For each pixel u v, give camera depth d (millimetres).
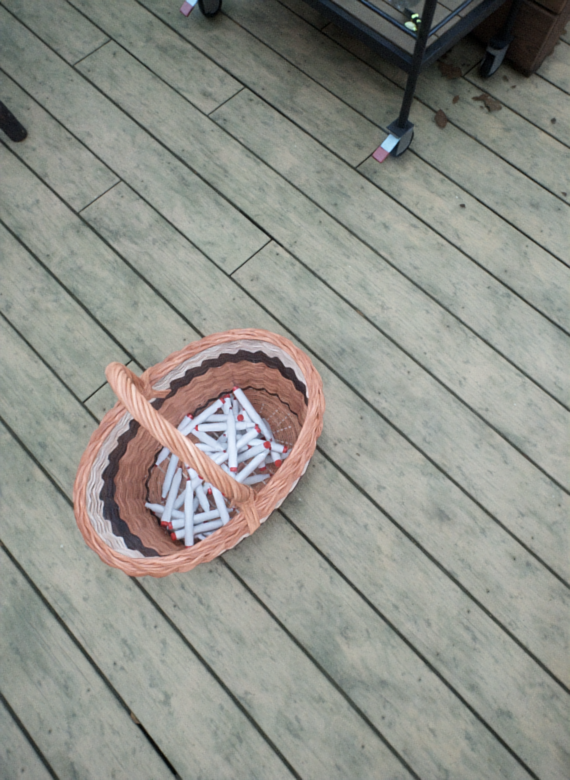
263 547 953
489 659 889
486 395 1043
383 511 975
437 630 904
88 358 1079
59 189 1222
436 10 1025
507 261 1143
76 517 704
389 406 1038
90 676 887
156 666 891
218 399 978
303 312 1108
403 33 1007
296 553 949
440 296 1117
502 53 1247
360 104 1295
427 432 1020
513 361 1066
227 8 1411
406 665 887
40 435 1026
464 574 933
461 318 1099
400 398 1043
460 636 901
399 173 1224
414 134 1262
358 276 1135
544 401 1038
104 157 1250
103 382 1061
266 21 1394
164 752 850
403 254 1152
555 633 901
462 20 1021
